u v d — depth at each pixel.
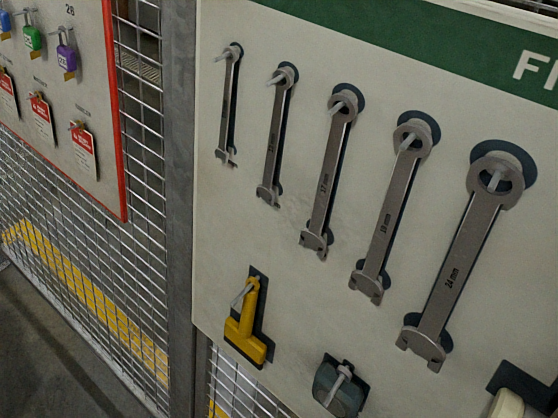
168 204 0.907
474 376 0.551
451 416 0.598
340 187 0.578
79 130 0.970
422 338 0.553
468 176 0.449
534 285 0.462
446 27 0.427
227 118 0.640
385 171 0.527
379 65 0.484
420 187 0.505
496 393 0.539
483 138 0.442
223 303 0.864
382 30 0.468
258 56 0.587
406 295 0.573
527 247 0.452
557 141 0.401
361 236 0.585
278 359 0.812
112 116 0.887
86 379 1.638
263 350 0.789
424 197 0.506
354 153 0.545
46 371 1.657
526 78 0.399
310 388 0.781
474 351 0.538
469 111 0.441
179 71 0.715
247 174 0.685
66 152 1.084
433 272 0.534
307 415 0.818
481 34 0.409
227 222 0.762
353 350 0.675
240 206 0.724
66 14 0.859
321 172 0.567
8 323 1.795
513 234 0.457
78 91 0.937
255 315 0.809
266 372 0.854
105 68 0.840
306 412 0.816
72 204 2.281
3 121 1.280
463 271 0.489
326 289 0.664
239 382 1.639
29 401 1.579
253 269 0.762
